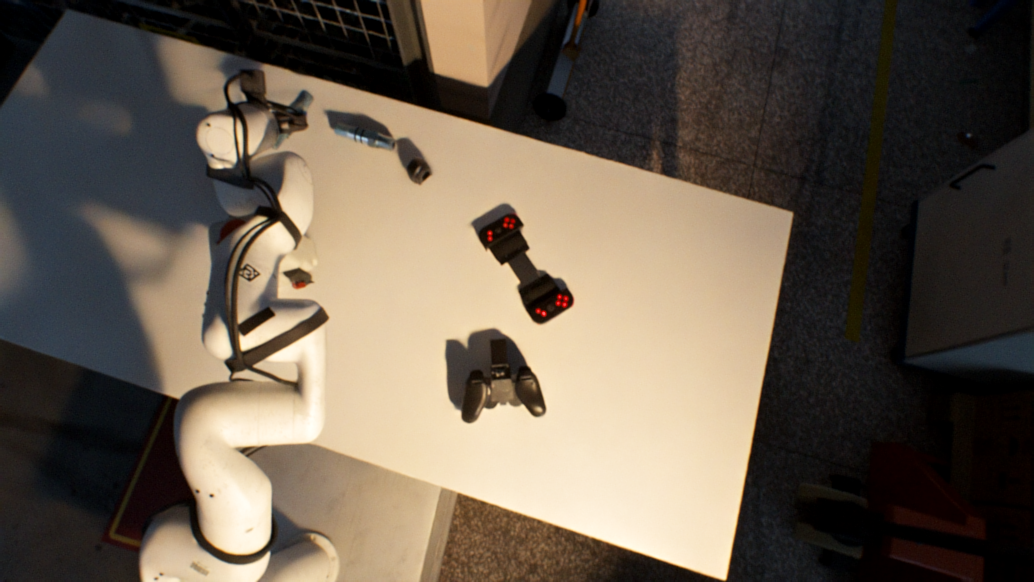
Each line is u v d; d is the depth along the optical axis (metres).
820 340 1.783
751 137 1.992
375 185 1.111
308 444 1.057
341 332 1.025
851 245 1.879
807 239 1.882
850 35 2.127
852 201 1.926
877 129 2.009
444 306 1.042
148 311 1.030
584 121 1.999
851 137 1.999
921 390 1.742
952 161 1.978
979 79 2.080
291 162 0.763
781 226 1.100
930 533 1.060
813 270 1.851
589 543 1.601
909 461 1.487
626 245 1.083
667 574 1.581
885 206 1.922
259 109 0.817
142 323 1.024
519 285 1.056
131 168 1.114
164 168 1.115
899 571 1.410
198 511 0.641
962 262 1.514
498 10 1.199
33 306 1.030
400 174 1.119
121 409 1.687
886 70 2.083
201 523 0.642
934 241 1.655
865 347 1.779
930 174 1.961
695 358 1.022
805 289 1.831
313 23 2.103
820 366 1.759
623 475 0.961
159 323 1.024
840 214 1.911
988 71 2.091
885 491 1.546
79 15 1.218
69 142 1.128
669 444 0.977
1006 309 1.322
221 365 1.004
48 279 1.045
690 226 1.097
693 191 1.118
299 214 0.746
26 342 1.010
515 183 1.117
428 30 1.180
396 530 1.017
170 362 1.004
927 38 2.130
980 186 1.527
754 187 1.935
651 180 1.124
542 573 1.577
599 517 0.941
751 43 2.109
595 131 1.988
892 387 1.743
